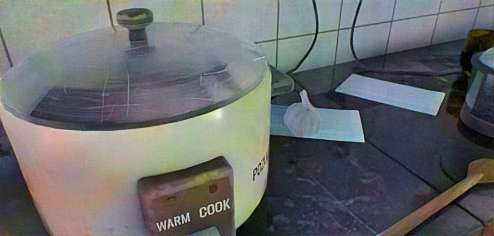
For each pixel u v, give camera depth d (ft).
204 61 1.002
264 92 1.052
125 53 1.008
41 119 0.865
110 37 1.136
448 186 1.439
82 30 1.795
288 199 1.386
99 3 1.774
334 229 1.251
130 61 0.972
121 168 0.855
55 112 0.840
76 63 0.981
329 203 1.363
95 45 1.072
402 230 1.193
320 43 2.476
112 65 0.957
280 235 1.231
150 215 0.858
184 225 0.917
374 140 1.737
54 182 0.913
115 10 1.819
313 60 2.516
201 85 0.915
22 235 1.249
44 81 0.916
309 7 2.308
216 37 1.188
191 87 0.901
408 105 2.043
